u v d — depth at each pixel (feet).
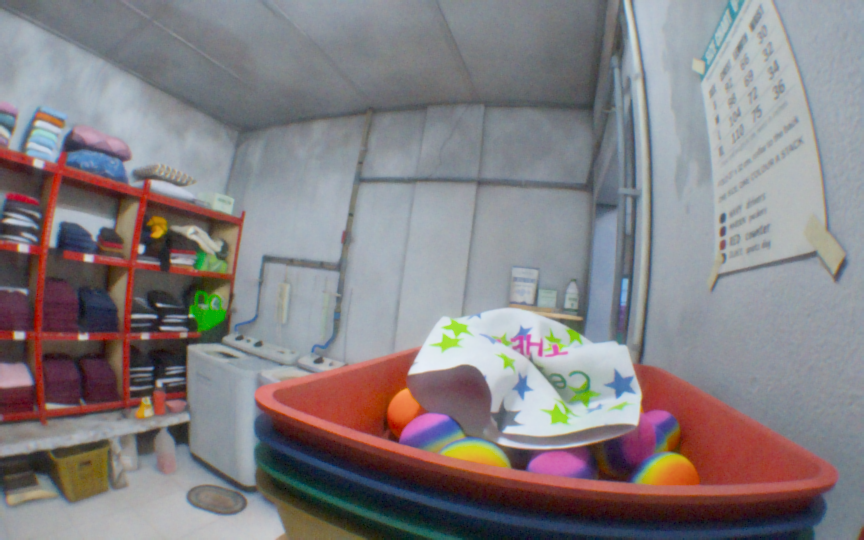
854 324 0.391
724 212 1.073
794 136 0.602
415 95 7.191
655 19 1.763
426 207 7.283
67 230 4.363
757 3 0.627
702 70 1.168
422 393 0.957
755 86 0.764
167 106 6.955
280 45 5.467
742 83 0.845
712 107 1.123
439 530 0.419
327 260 7.985
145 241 5.987
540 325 1.144
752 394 0.753
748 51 0.760
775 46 0.604
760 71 0.716
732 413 0.655
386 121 7.946
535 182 6.585
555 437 0.737
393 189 7.671
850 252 0.420
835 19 0.339
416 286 7.159
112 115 5.552
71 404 4.258
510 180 6.733
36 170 4.014
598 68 5.184
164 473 5.620
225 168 9.264
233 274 8.492
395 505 0.466
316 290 7.992
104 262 5.000
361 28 5.036
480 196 7.069
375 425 0.962
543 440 0.737
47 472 3.593
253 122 8.953
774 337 0.695
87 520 3.192
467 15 4.549
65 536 2.568
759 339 0.773
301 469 0.520
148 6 3.791
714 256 1.153
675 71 1.547
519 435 0.783
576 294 6.108
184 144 7.733
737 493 0.301
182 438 7.401
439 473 0.449
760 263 0.804
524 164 6.867
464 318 1.277
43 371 3.976
